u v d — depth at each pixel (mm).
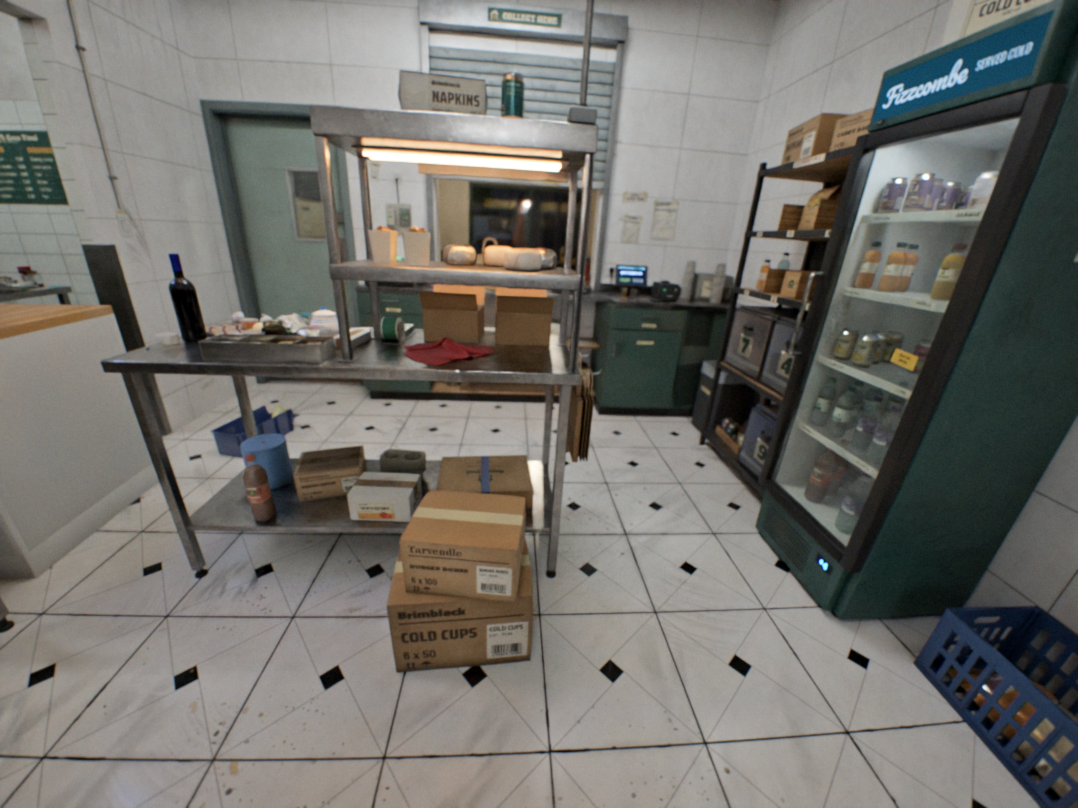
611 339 3022
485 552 1128
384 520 1565
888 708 1242
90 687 1150
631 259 3384
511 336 1609
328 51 2701
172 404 2625
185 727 1080
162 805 922
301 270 3331
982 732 1158
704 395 3033
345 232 3144
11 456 1406
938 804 1011
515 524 1217
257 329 1523
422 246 1263
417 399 3388
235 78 2714
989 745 1134
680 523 2063
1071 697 1228
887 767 1090
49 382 1547
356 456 1758
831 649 1431
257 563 1650
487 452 2634
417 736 1110
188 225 2705
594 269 3395
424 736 1111
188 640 1317
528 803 987
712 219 3306
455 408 3275
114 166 2150
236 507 1589
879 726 1191
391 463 1788
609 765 1073
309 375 1250
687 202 3243
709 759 1097
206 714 1116
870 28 2024
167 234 2535
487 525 1207
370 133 1060
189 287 1369
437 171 1428
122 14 2122
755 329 2316
